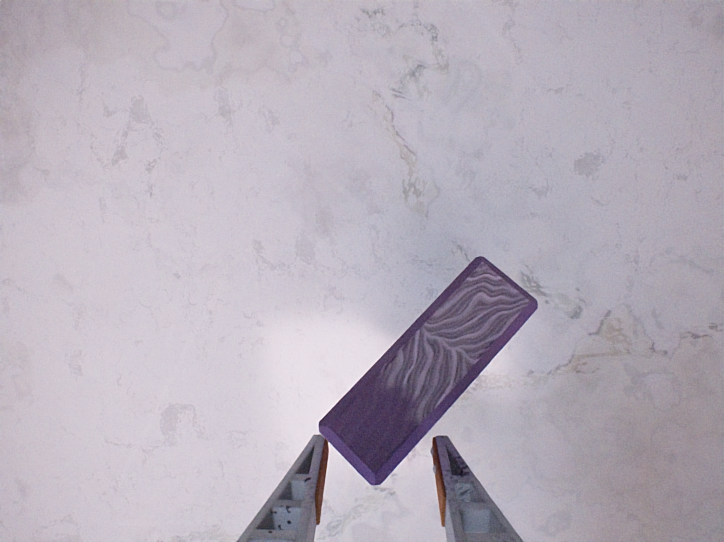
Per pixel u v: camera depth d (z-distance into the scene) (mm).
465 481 149
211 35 311
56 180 330
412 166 309
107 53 318
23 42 322
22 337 344
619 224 301
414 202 311
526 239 307
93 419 345
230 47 311
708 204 296
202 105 316
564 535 324
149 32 314
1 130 330
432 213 311
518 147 302
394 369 150
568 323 310
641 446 314
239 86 313
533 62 296
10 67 325
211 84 314
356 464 142
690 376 307
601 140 297
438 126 305
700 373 306
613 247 303
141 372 338
